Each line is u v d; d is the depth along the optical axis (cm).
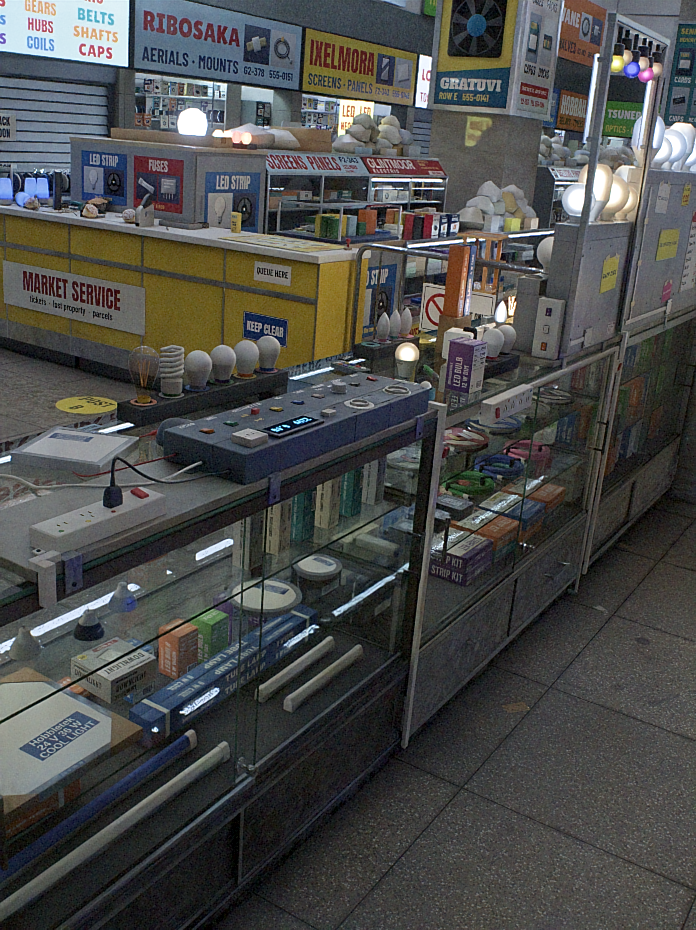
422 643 241.6
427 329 479.9
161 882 168.1
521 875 210.5
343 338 511.2
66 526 129.5
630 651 311.4
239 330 514.3
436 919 196.5
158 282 538.2
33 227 584.4
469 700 276.8
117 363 571.6
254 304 504.5
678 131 326.7
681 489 451.6
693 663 306.8
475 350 231.7
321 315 487.9
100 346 576.2
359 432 186.1
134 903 162.5
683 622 333.9
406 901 200.7
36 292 596.3
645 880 211.5
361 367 246.0
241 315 511.1
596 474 332.7
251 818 186.9
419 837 220.0
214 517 151.9
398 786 237.2
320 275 478.3
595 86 250.3
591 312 289.2
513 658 301.6
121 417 191.8
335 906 197.8
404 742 240.1
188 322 533.0
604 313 300.4
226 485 157.5
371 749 228.5
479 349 233.4
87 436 174.9
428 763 247.0
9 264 604.3
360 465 188.4
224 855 184.7
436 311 474.7
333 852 213.1
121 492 137.7
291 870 206.8
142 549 138.9
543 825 227.1
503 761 250.2
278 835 198.5
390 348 266.3
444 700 260.9
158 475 159.4
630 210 298.5
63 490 149.7
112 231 548.4
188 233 524.3
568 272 266.7
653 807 236.2
